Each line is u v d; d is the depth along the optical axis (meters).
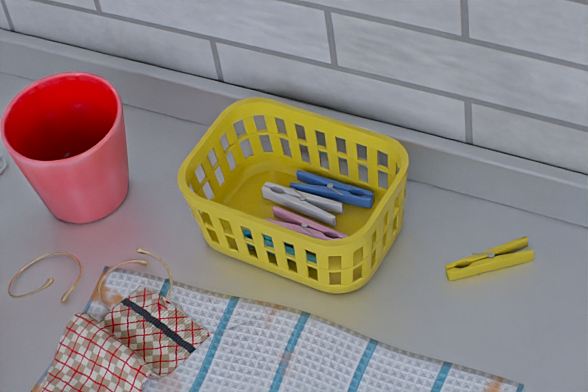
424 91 1.026
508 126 1.011
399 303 1.010
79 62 1.179
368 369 0.970
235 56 1.099
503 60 0.960
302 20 1.027
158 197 1.116
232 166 1.129
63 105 1.111
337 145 1.101
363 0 0.980
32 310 1.050
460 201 1.070
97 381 0.986
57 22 1.176
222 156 1.081
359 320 1.004
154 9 1.100
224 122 1.066
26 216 1.121
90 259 1.079
